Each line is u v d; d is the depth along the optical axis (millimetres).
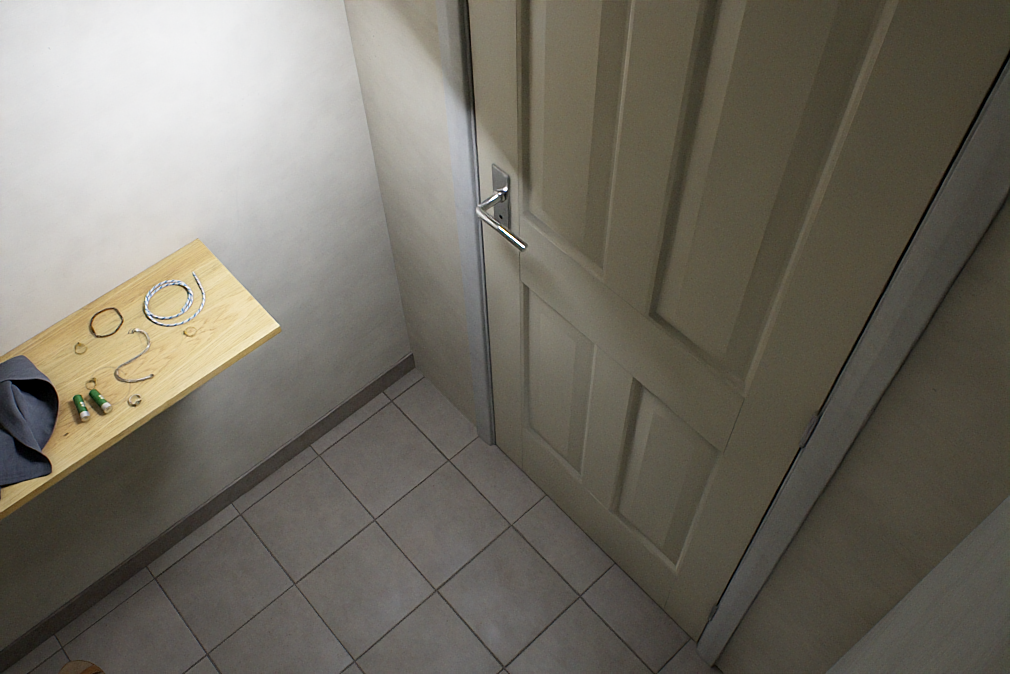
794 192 1030
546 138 1359
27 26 1247
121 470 1971
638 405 1657
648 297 1392
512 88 1344
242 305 1611
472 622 2158
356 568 2240
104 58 1355
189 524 2269
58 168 1414
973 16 743
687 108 1080
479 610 2175
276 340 2067
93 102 1386
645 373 1540
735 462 1477
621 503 2001
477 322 1968
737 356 1310
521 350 1908
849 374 1107
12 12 1222
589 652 2113
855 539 1330
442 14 1345
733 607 1785
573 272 1530
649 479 1791
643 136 1171
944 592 784
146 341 1570
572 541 2270
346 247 2035
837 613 1502
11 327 1538
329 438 2450
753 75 970
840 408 1156
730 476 1518
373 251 2114
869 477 1216
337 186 1889
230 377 2034
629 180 1251
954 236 865
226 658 2120
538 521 2302
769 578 1621
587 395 1807
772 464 1392
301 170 1787
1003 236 840
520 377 1999
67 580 2079
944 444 1065
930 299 933
